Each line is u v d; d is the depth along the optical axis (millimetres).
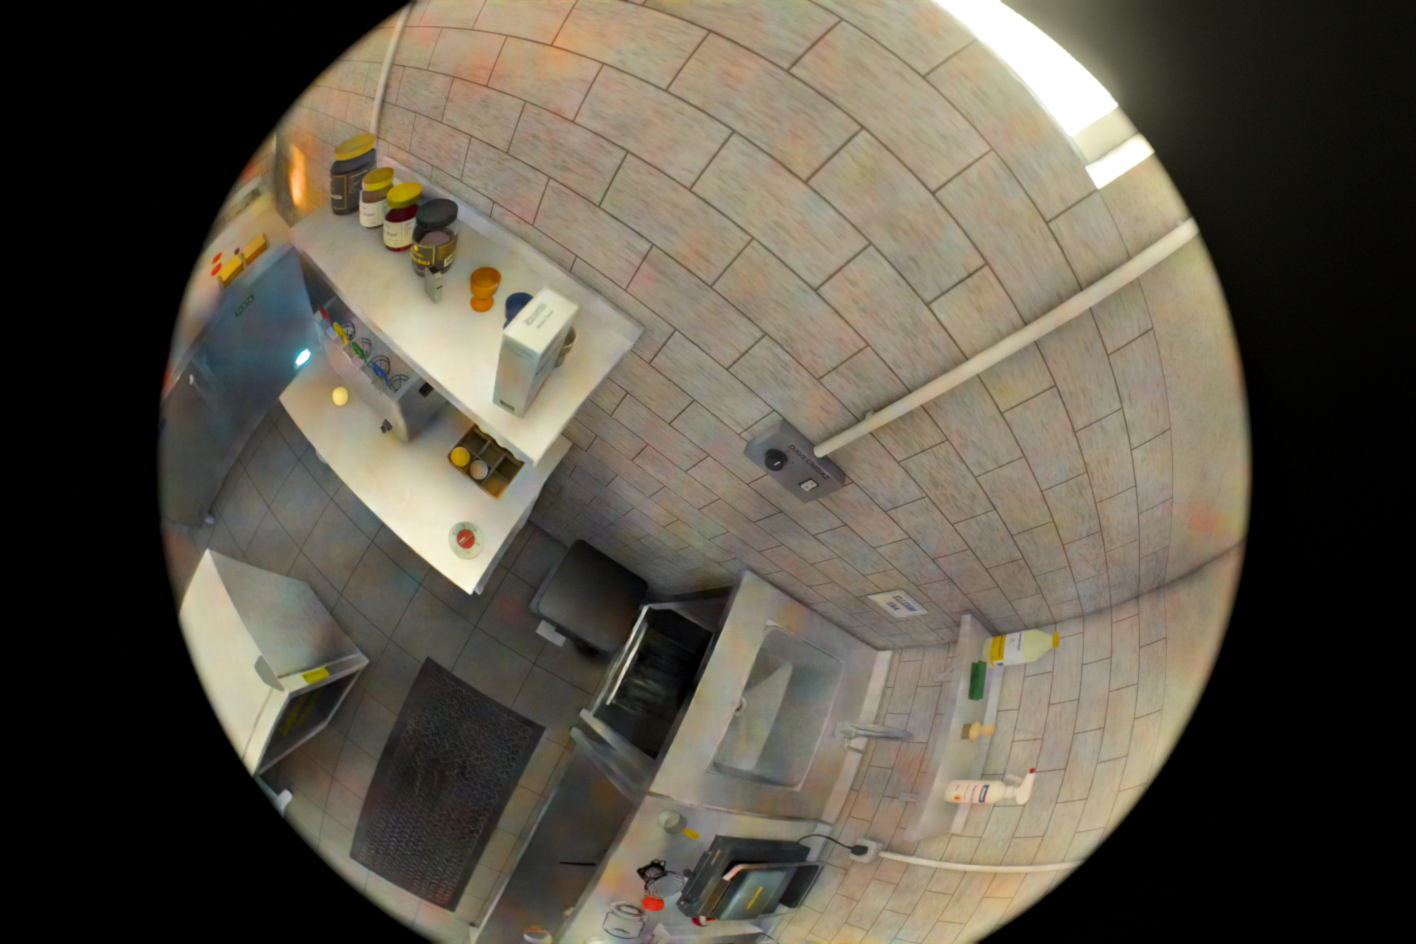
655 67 268
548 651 1505
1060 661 640
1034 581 652
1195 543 285
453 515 747
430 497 729
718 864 612
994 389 422
